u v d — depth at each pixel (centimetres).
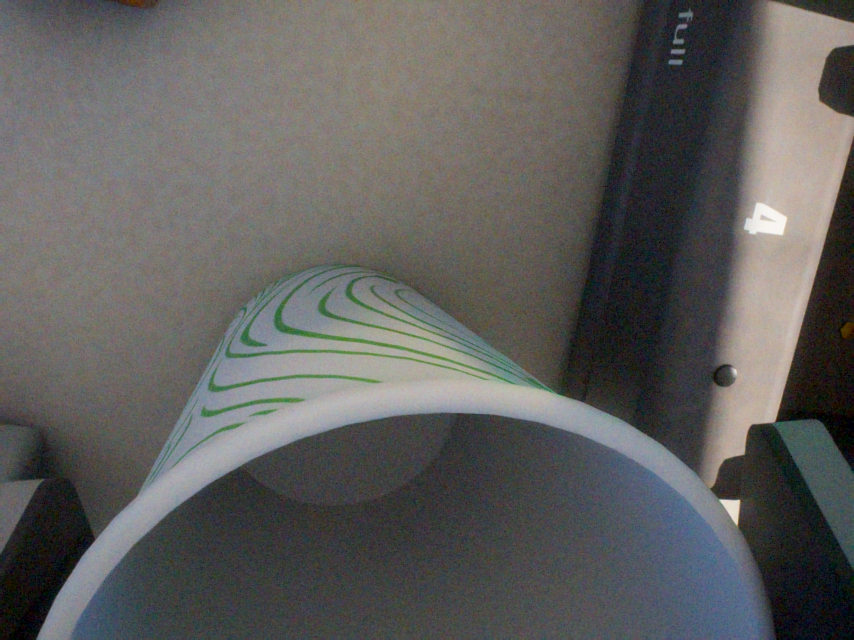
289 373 10.5
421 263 19.4
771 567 9.9
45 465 19.3
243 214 18.5
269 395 9.9
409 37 18.0
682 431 16.2
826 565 8.3
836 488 9.0
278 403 9.5
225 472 8.2
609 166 19.5
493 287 19.8
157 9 17.2
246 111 17.9
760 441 9.9
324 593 17.1
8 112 17.2
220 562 16.1
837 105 15.0
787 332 16.0
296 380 10.1
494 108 18.7
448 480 19.0
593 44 18.7
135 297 18.6
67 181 17.7
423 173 18.8
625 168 18.2
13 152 17.4
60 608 8.3
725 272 15.5
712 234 15.3
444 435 19.9
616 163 18.5
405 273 19.4
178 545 14.7
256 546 17.4
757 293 15.7
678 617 11.5
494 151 19.0
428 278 19.5
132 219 18.1
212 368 14.2
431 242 19.3
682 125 15.8
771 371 16.2
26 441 17.8
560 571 14.6
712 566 10.1
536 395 8.6
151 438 19.5
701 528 9.6
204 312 18.9
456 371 9.9
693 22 15.8
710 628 10.8
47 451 19.2
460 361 10.5
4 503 10.1
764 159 15.1
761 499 10.1
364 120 18.3
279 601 16.4
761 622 9.6
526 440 16.1
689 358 15.9
